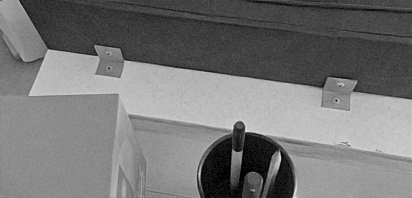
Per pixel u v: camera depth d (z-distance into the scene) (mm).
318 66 477
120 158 347
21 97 350
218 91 519
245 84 523
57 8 472
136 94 521
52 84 531
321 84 506
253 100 512
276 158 340
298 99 511
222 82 525
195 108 510
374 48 435
